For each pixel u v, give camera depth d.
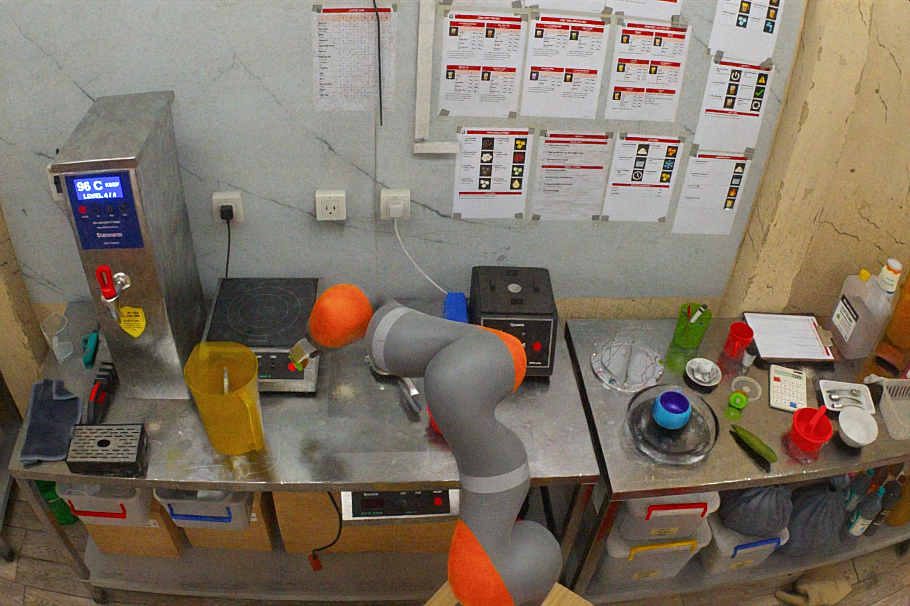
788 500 2.116
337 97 1.890
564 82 1.908
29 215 2.017
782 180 2.034
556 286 2.381
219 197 2.021
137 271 1.662
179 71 1.789
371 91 1.887
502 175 2.090
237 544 2.277
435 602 1.751
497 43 1.823
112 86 1.787
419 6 1.727
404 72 1.860
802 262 2.241
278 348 1.989
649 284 2.406
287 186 2.058
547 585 1.415
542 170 2.088
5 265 2.032
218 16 1.702
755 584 2.450
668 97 1.952
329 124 1.942
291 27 1.747
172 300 1.801
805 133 1.916
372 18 1.752
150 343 1.815
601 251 2.300
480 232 2.218
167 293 1.755
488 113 1.957
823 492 2.254
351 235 2.188
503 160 2.058
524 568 1.373
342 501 1.971
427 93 1.887
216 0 1.673
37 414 1.846
